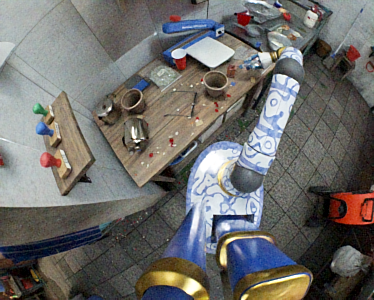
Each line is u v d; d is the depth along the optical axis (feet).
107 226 3.432
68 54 1.419
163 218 4.264
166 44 2.604
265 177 4.162
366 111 3.898
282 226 3.705
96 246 4.235
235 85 2.320
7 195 0.390
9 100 0.675
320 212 3.545
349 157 3.725
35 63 1.077
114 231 4.318
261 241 0.969
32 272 3.725
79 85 1.965
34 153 0.812
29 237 0.626
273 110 1.091
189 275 0.255
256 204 1.861
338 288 1.839
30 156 0.750
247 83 2.305
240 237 1.103
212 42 2.334
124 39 1.920
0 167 0.413
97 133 2.576
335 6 2.085
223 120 4.181
